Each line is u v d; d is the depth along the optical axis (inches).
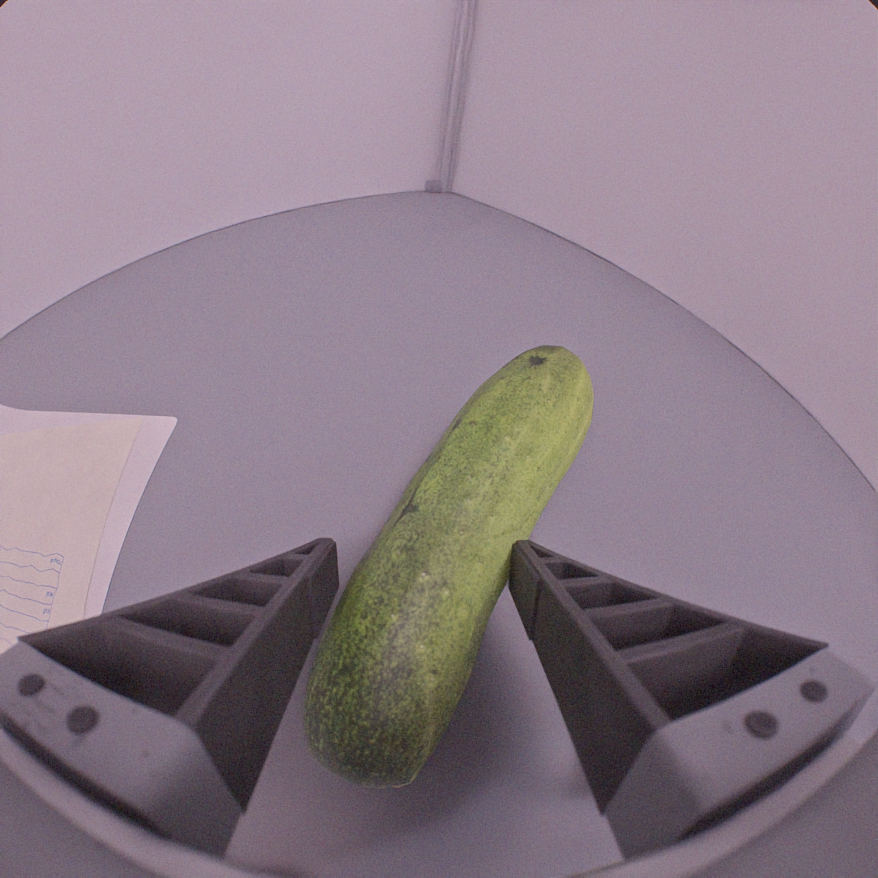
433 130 14.99
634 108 8.42
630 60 7.03
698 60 5.25
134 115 6.29
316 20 7.24
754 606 4.45
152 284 9.21
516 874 2.12
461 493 3.62
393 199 15.96
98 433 5.25
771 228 7.27
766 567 4.94
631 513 5.53
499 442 3.95
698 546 5.19
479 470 3.77
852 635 3.76
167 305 8.30
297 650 2.36
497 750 3.24
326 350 7.32
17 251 6.03
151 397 6.04
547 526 5.25
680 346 9.53
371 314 8.35
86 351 6.86
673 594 4.63
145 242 10.46
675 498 5.81
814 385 8.31
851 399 7.09
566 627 2.16
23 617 2.78
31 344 7.01
